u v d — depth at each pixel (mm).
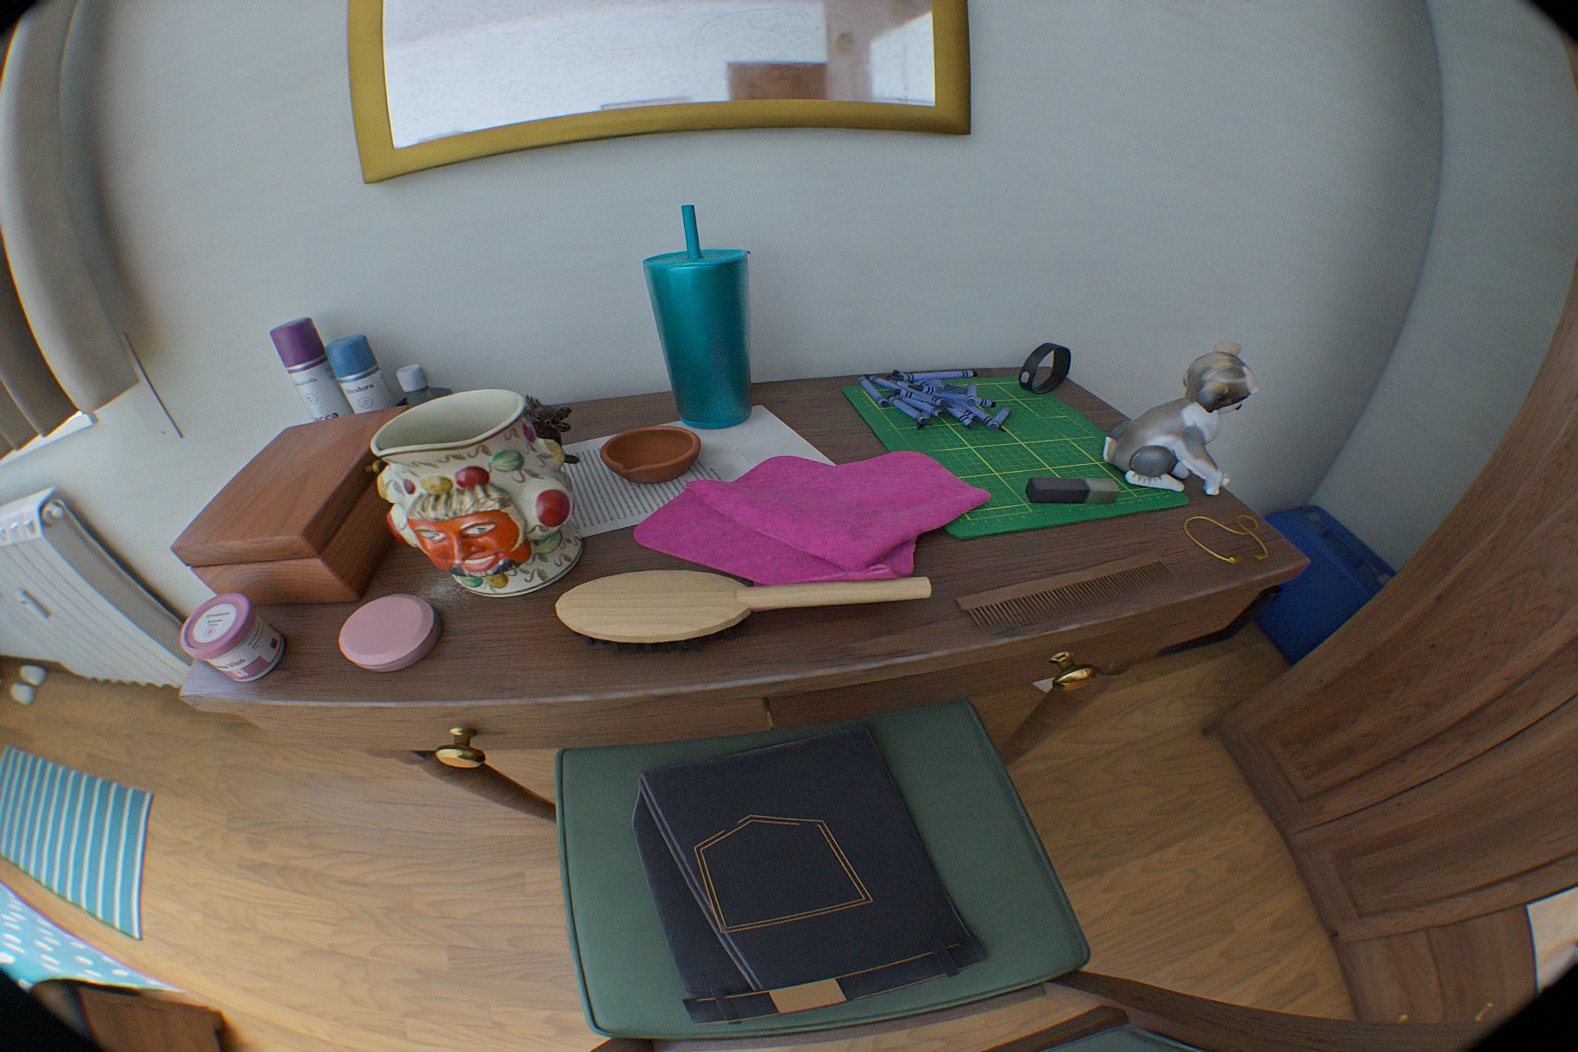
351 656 285
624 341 584
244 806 686
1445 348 626
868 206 507
